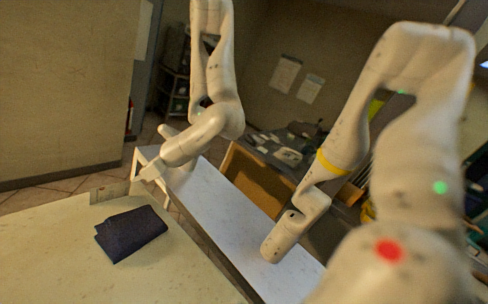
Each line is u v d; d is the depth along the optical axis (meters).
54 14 1.055
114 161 1.877
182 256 0.529
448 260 0.126
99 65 1.339
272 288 0.588
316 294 0.178
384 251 0.143
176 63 2.884
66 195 1.485
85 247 0.455
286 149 1.684
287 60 4.357
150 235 0.526
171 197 0.789
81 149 1.572
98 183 1.697
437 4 2.544
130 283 0.429
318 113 4.198
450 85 0.229
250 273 0.602
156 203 0.650
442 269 0.124
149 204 0.635
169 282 0.461
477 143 4.094
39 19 1.026
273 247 0.641
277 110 4.730
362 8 3.382
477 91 3.969
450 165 0.173
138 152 0.921
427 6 2.661
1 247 0.398
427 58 0.252
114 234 0.491
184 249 0.549
